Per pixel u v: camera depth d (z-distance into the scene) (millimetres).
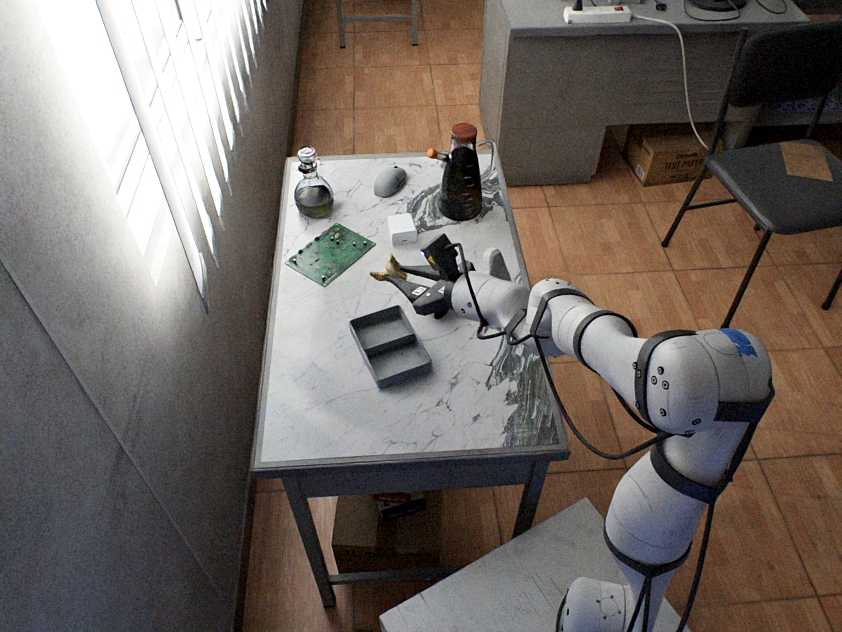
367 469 1149
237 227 1883
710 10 2293
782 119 2810
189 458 1345
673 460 685
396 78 3441
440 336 1323
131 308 1085
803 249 2592
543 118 2582
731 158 2189
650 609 782
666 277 2488
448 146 3041
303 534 1363
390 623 1138
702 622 1676
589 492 1913
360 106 3263
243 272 1931
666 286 2457
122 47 903
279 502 1891
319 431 1179
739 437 627
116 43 873
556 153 2708
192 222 1450
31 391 772
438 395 1230
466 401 1221
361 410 1208
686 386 571
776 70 2025
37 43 823
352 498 1664
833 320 2348
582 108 2560
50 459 806
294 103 3182
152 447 1146
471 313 1006
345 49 3646
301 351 1297
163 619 1151
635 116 2603
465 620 1141
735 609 1697
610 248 2592
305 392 1234
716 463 653
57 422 828
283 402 1219
